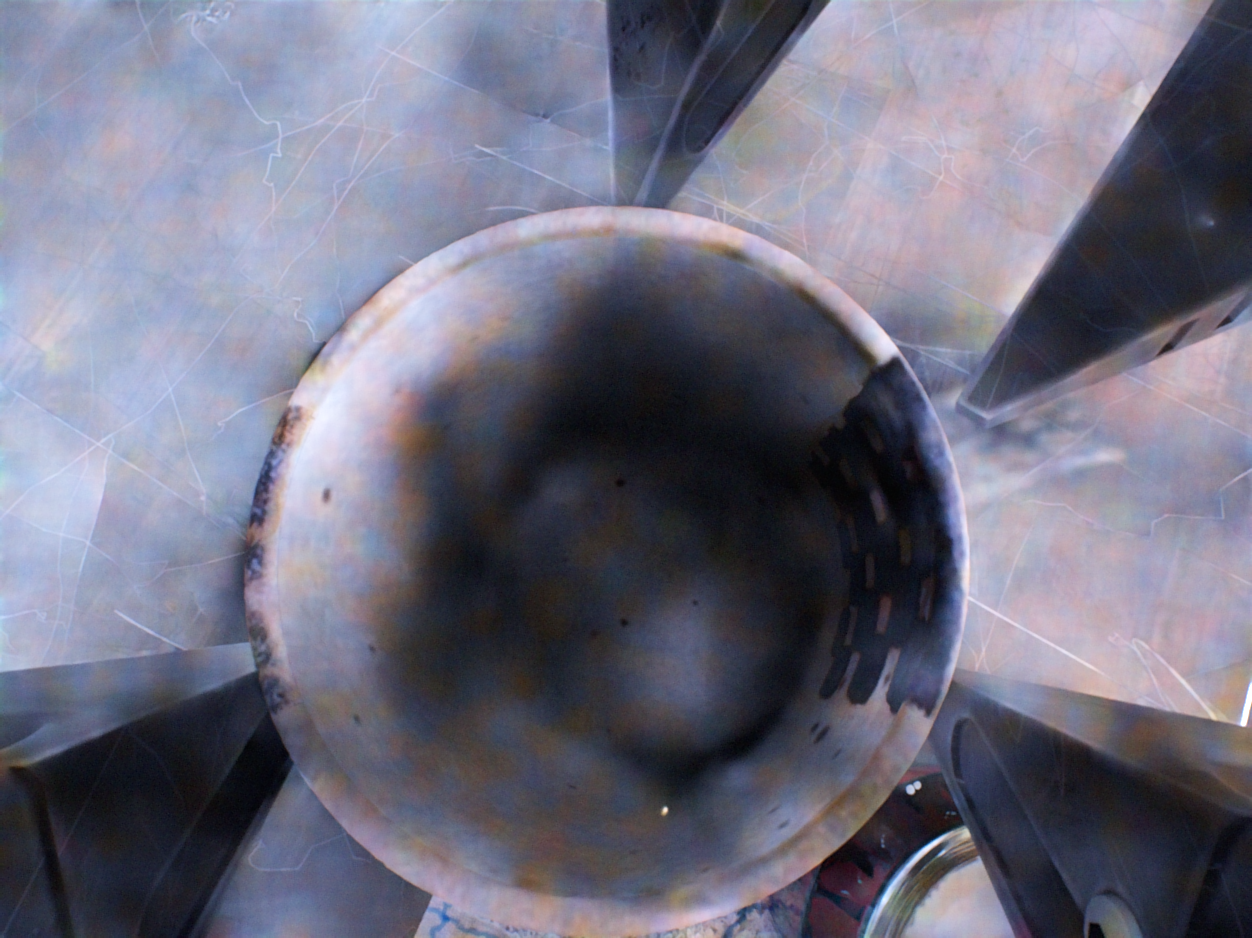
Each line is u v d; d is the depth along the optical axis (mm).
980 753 82
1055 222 266
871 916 118
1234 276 77
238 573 246
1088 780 62
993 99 281
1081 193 269
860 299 262
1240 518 235
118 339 272
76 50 310
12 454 261
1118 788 58
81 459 260
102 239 284
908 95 284
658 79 105
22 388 268
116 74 305
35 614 245
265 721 79
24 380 269
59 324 275
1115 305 82
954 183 272
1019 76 283
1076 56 285
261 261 278
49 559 250
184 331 271
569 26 301
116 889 55
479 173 284
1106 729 68
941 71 286
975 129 278
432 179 284
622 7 106
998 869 75
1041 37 288
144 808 58
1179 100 77
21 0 319
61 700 60
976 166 274
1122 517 236
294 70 301
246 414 261
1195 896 50
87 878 52
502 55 298
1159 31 286
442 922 211
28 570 250
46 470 259
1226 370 248
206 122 296
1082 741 63
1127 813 57
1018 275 261
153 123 298
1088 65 283
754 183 276
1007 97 281
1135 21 288
